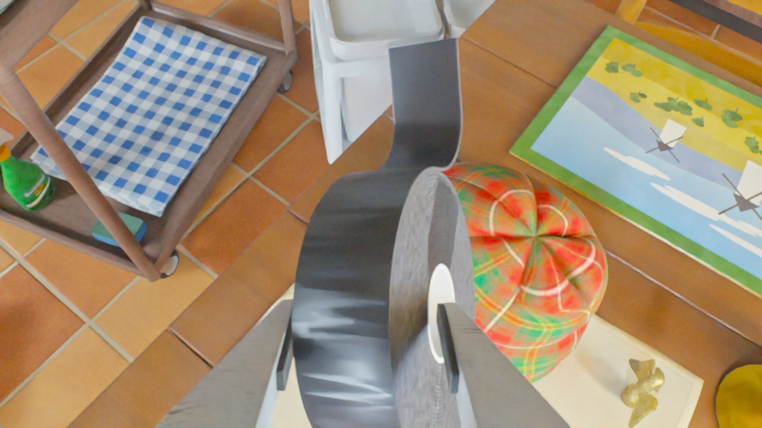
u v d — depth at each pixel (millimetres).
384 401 132
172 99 1446
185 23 1591
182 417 108
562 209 417
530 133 639
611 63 696
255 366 125
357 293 133
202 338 518
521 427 107
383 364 130
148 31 1488
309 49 1731
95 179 1319
